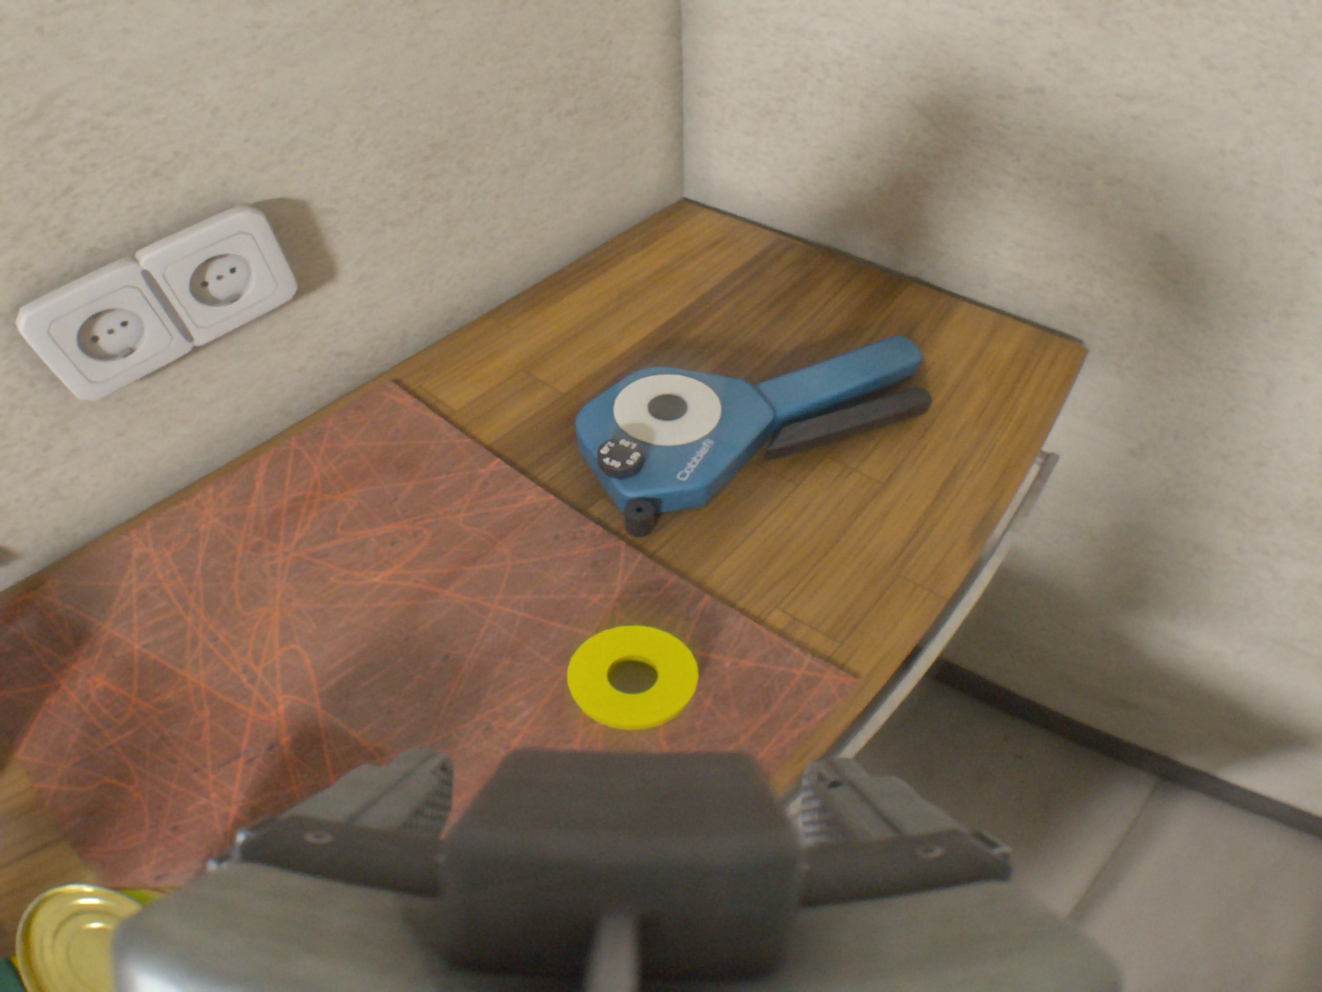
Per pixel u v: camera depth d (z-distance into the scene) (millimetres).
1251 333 368
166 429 406
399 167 454
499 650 314
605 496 403
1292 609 391
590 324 544
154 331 354
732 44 569
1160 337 428
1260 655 431
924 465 394
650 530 370
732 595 335
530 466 427
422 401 484
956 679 870
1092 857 521
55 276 318
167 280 348
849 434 407
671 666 282
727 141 638
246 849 54
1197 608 486
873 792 94
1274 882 335
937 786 733
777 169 616
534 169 546
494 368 509
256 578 356
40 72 272
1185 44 320
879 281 557
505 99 492
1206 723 515
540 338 534
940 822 73
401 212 472
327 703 286
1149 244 404
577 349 520
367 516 396
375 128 426
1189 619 498
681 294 567
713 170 672
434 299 532
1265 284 347
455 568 361
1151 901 403
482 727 275
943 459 395
